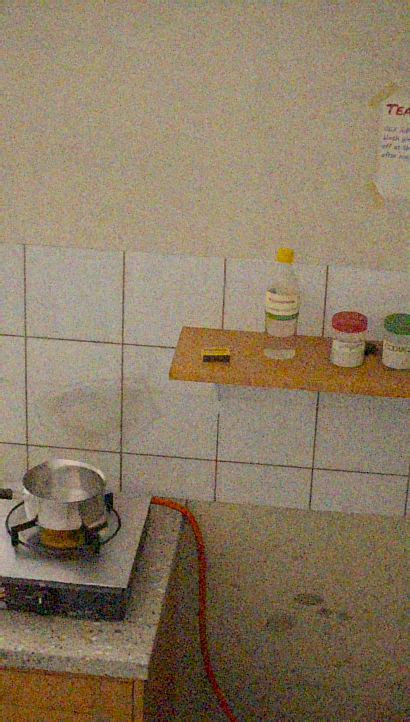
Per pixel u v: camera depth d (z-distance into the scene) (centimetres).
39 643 278.2
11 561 288.4
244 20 283.2
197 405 317.4
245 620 339.6
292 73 286.5
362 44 282.7
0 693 284.5
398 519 324.6
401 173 292.3
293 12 281.5
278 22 282.6
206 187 298.0
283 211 298.4
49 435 324.2
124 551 293.1
